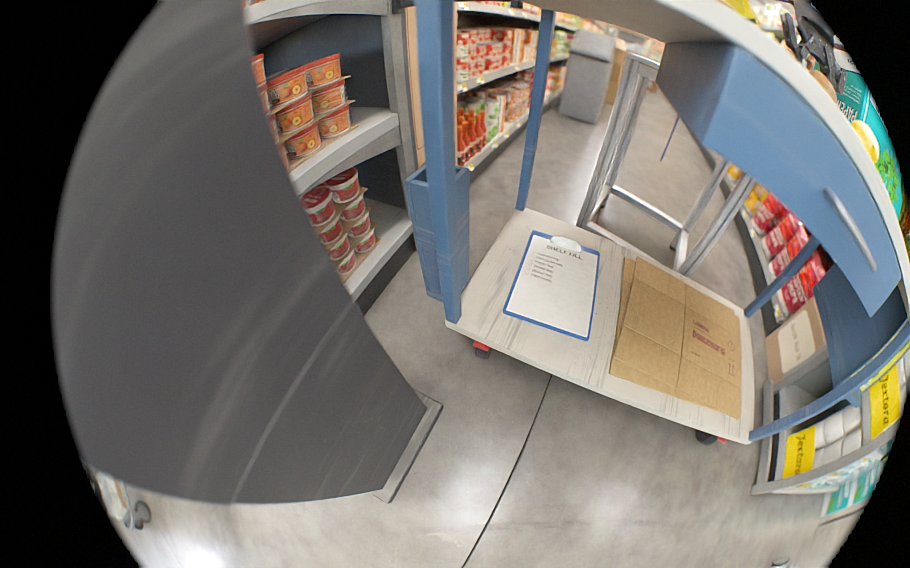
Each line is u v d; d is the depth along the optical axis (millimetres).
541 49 464
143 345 57
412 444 625
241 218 111
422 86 235
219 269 106
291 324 180
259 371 156
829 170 69
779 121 89
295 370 196
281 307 165
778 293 815
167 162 51
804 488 292
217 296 109
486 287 712
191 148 61
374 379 348
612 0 137
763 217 1026
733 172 1435
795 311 708
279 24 259
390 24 391
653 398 550
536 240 810
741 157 138
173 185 60
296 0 181
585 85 1733
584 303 690
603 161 758
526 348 621
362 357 301
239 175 98
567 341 634
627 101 567
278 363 175
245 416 145
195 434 94
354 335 272
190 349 93
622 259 796
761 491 426
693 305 690
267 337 158
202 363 103
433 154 304
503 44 1017
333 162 493
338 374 263
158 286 65
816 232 115
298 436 216
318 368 227
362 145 548
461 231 550
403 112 610
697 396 530
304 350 202
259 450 162
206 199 83
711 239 658
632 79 510
